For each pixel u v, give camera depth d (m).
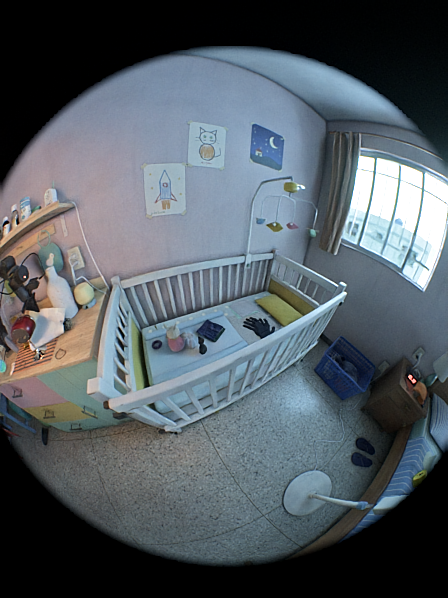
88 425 0.505
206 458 0.661
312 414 0.903
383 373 0.887
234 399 0.665
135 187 0.479
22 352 0.202
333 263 1.223
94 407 0.460
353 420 0.780
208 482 0.518
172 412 0.595
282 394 1.068
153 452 0.630
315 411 0.920
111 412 0.551
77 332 0.384
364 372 1.001
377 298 0.903
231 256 1.019
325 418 0.856
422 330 0.524
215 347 0.794
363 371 1.012
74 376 0.326
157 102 0.198
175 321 0.961
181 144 0.438
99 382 0.238
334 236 1.008
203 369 0.339
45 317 0.303
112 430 0.665
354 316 1.150
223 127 0.440
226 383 0.672
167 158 0.461
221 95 0.266
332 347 1.253
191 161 0.523
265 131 0.521
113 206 0.474
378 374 0.940
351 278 1.096
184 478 0.520
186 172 0.553
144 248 0.686
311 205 1.094
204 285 1.045
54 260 0.383
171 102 0.228
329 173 0.857
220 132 0.459
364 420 0.745
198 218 0.745
